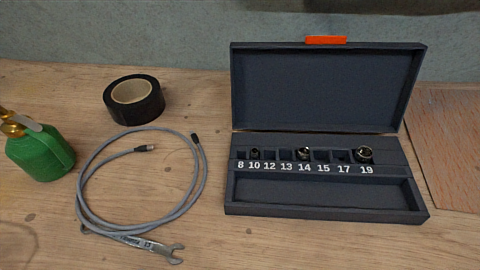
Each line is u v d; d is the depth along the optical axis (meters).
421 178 0.452
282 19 0.571
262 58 0.445
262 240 0.396
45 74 0.703
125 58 0.705
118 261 0.385
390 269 0.363
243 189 0.445
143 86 0.603
